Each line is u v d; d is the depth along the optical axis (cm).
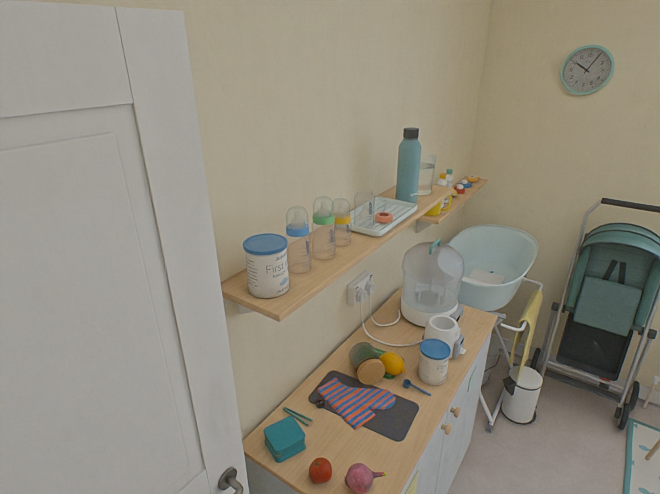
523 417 233.7
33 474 61.0
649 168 210.5
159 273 70.2
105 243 61.1
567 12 207.3
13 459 58.2
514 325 282.7
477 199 266.6
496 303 207.0
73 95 52.9
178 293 73.8
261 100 102.8
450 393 143.0
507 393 236.1
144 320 69.7
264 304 96.5
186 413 83.5
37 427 59.8
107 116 57.3
